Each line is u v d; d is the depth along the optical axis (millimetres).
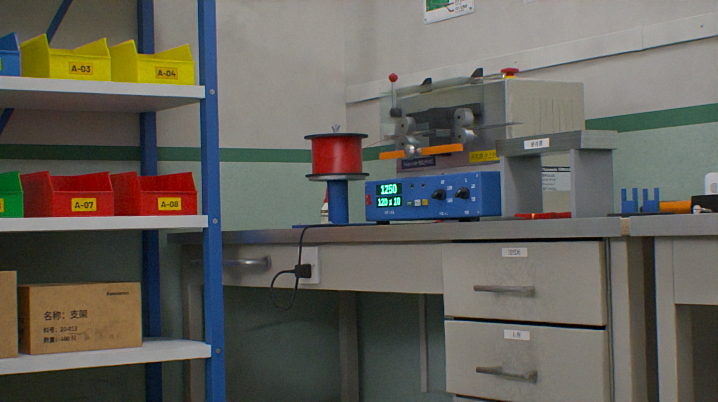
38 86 2904
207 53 3144
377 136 3722
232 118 3643
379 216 2872
